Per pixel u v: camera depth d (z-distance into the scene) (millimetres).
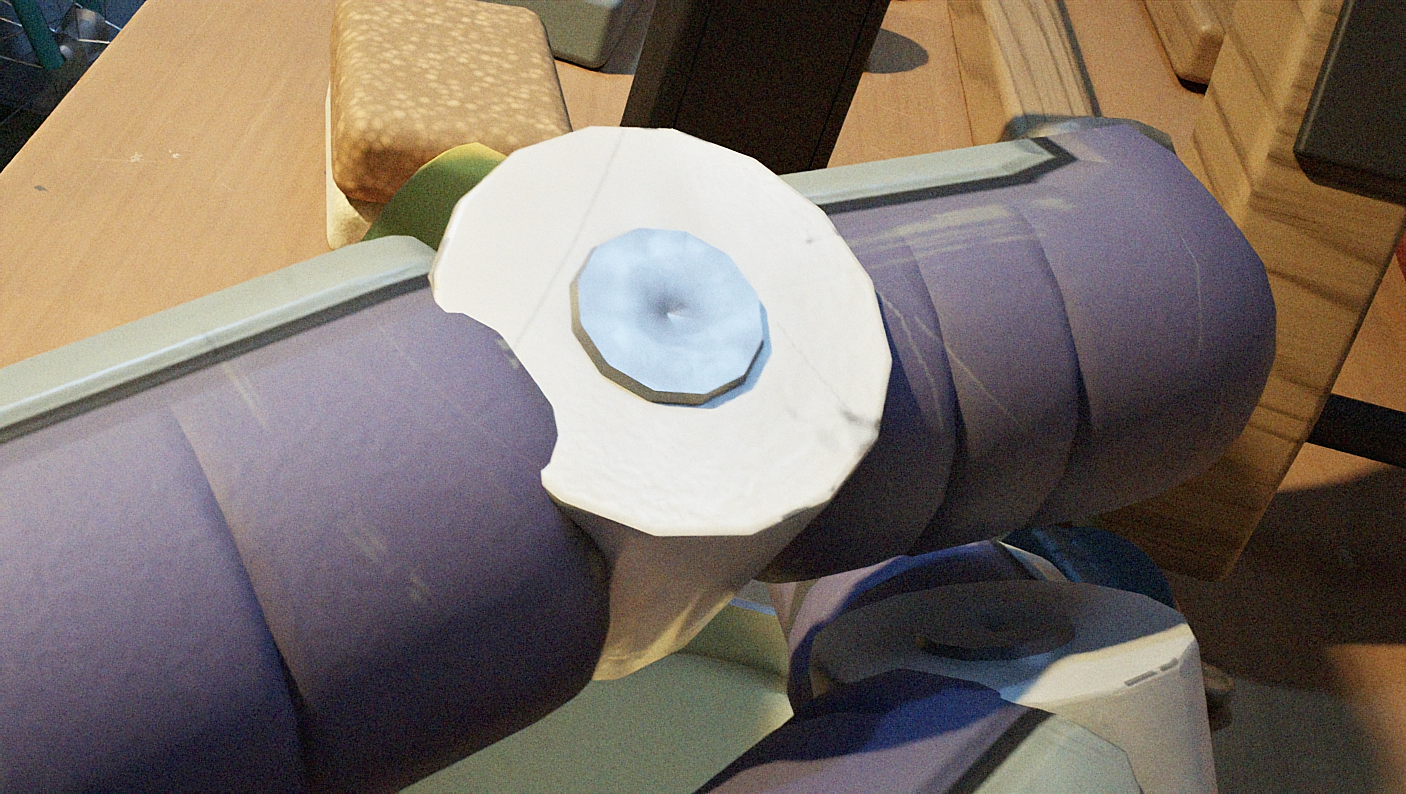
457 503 51
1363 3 231
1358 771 255
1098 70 473
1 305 289
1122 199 63
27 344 282
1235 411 63
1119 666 62
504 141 306
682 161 59
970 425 59
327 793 52
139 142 344
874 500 59
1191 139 263
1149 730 61
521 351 54
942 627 69
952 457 60
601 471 52
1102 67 476
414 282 55
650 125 341
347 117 305
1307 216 239
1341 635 282
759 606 203
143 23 389
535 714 56
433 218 232
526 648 52
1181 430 62
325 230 329
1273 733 258
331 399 51
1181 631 65
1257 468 254
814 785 55
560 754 192
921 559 81
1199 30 461
